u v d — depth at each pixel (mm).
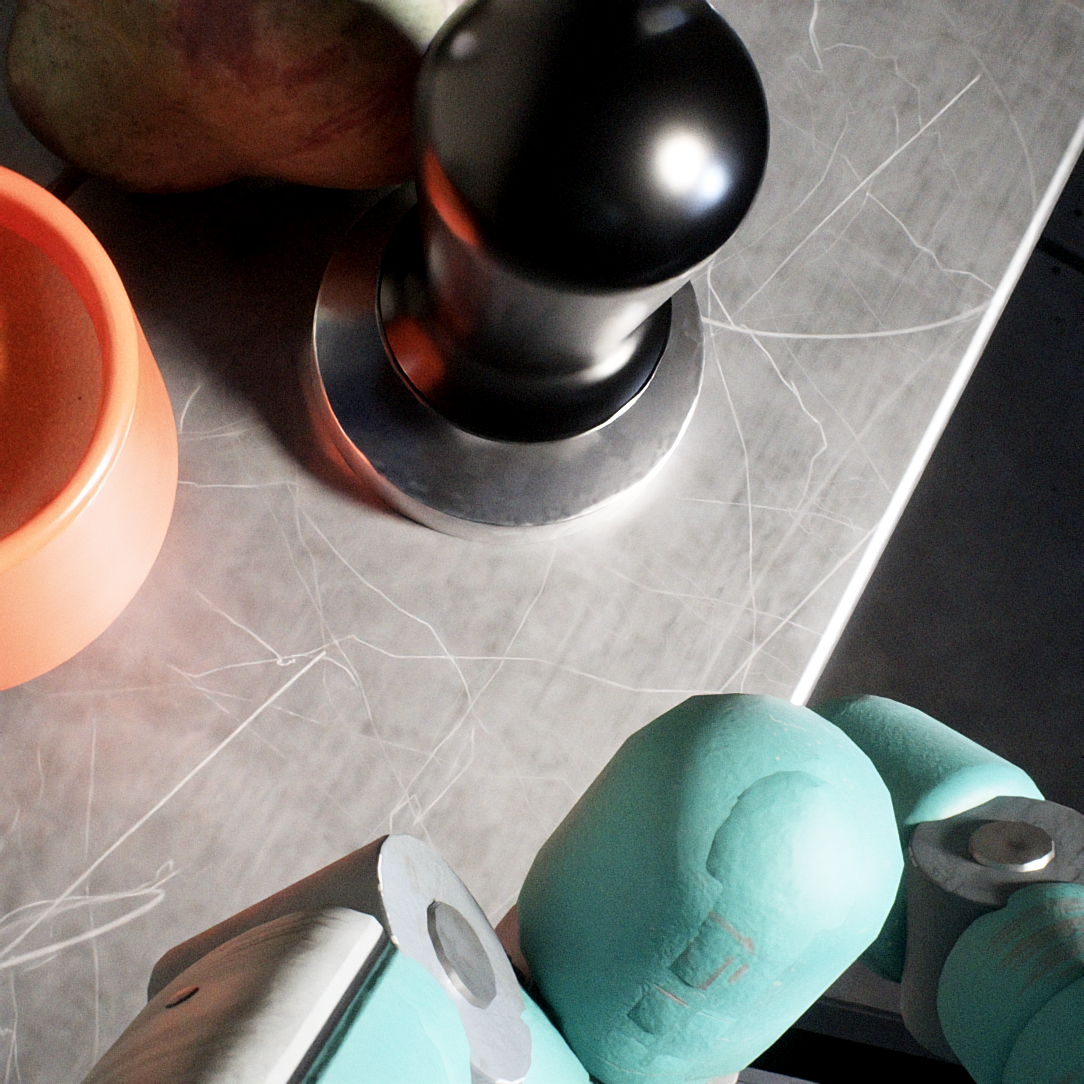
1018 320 1314
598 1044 156
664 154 268
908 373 372
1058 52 391
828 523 364
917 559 1270
